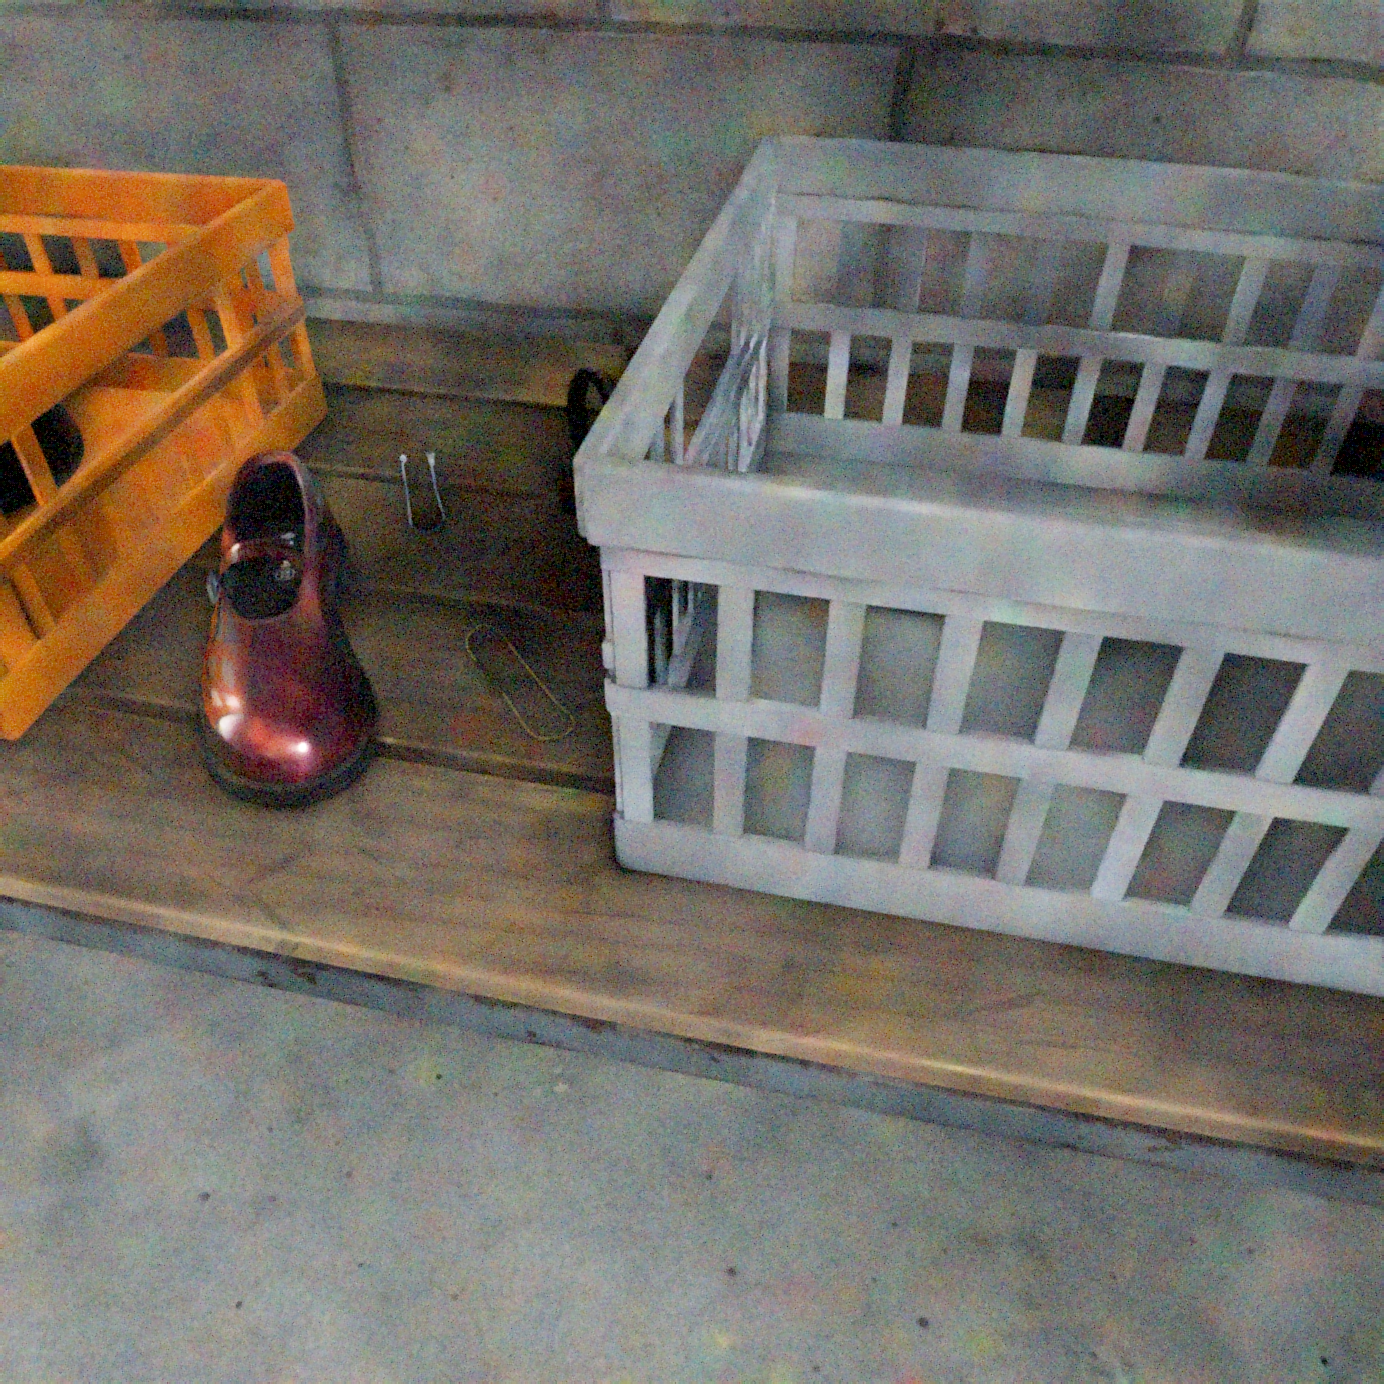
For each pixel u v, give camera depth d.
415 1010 0.457
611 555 0.360
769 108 0.758
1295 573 0.306
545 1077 0.620
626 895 0.462
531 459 0.728
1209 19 0.668
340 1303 0.529
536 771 0.521
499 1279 0.538
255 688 0.495
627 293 0.869
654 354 0.393
